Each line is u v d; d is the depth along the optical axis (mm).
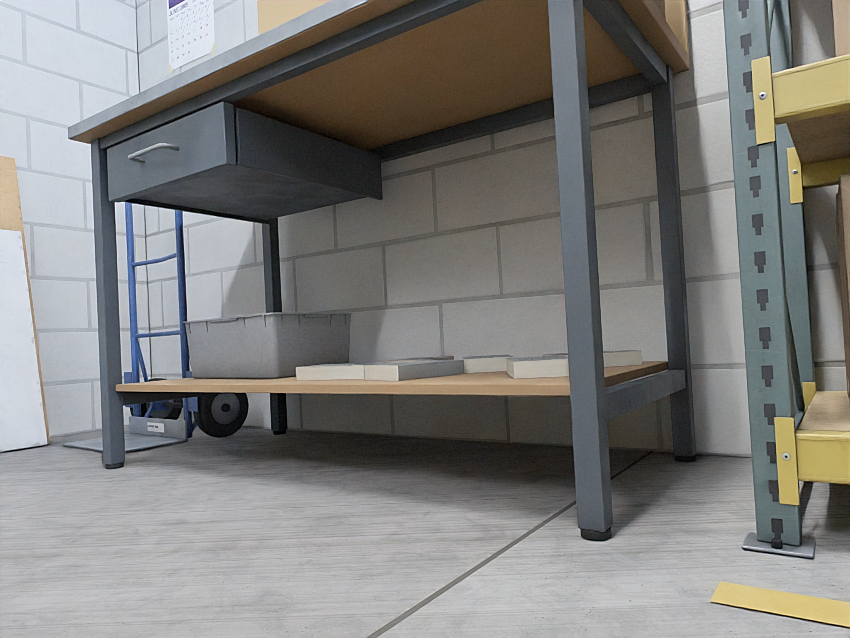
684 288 1360
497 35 1186
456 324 1781
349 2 1068
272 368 1506
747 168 824
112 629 673
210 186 1572
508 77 1382
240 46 1232
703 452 1410
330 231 2059
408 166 1872
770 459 812
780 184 1254
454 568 798
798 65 1296
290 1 2095
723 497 1062
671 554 809
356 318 1997
